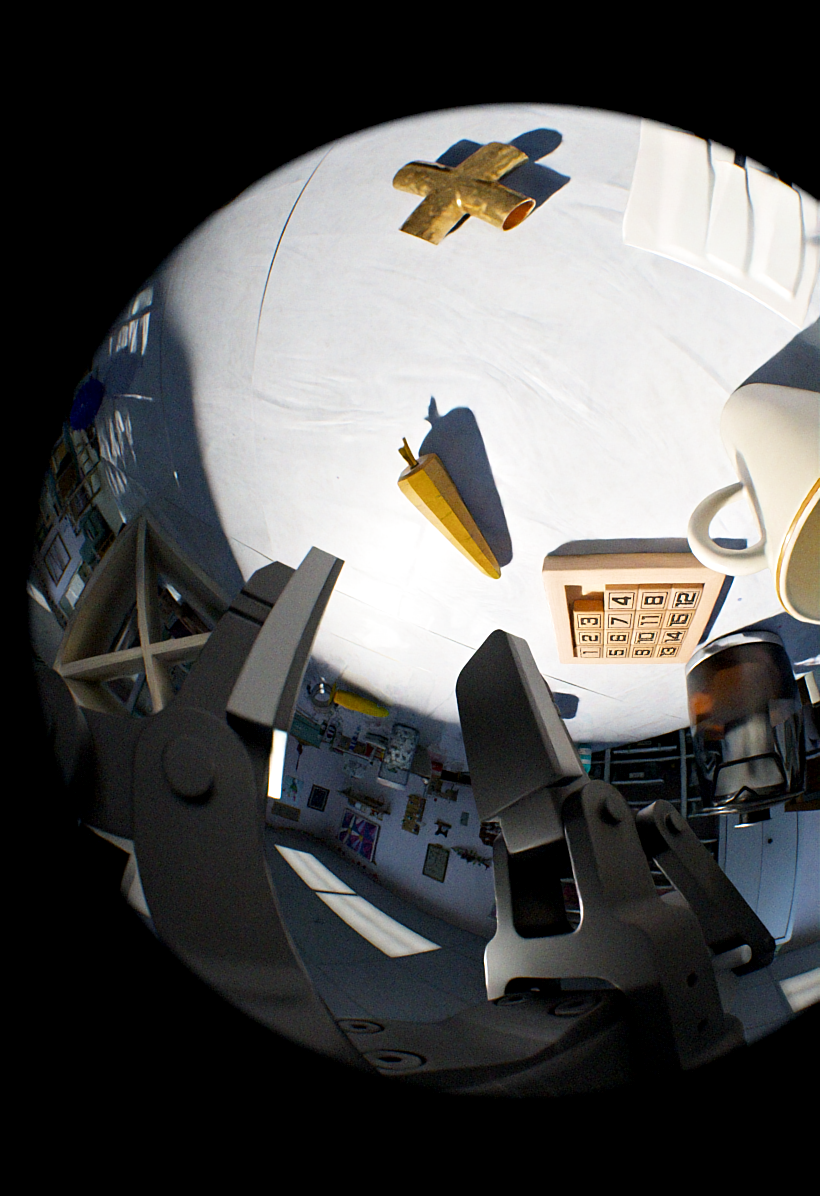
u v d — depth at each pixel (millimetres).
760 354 95
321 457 192
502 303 107
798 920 624
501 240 77
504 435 172
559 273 91
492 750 54
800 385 97
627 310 101
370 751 1311
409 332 121
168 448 161
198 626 609
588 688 428
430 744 1054
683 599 229
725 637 284
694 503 184
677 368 120
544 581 242
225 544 295
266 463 194
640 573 219
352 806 3100
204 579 365
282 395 146
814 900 662
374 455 190
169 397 110
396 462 194
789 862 920
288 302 89
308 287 84
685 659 302
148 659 233
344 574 306
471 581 284
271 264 58
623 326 109
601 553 235
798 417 62
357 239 65
